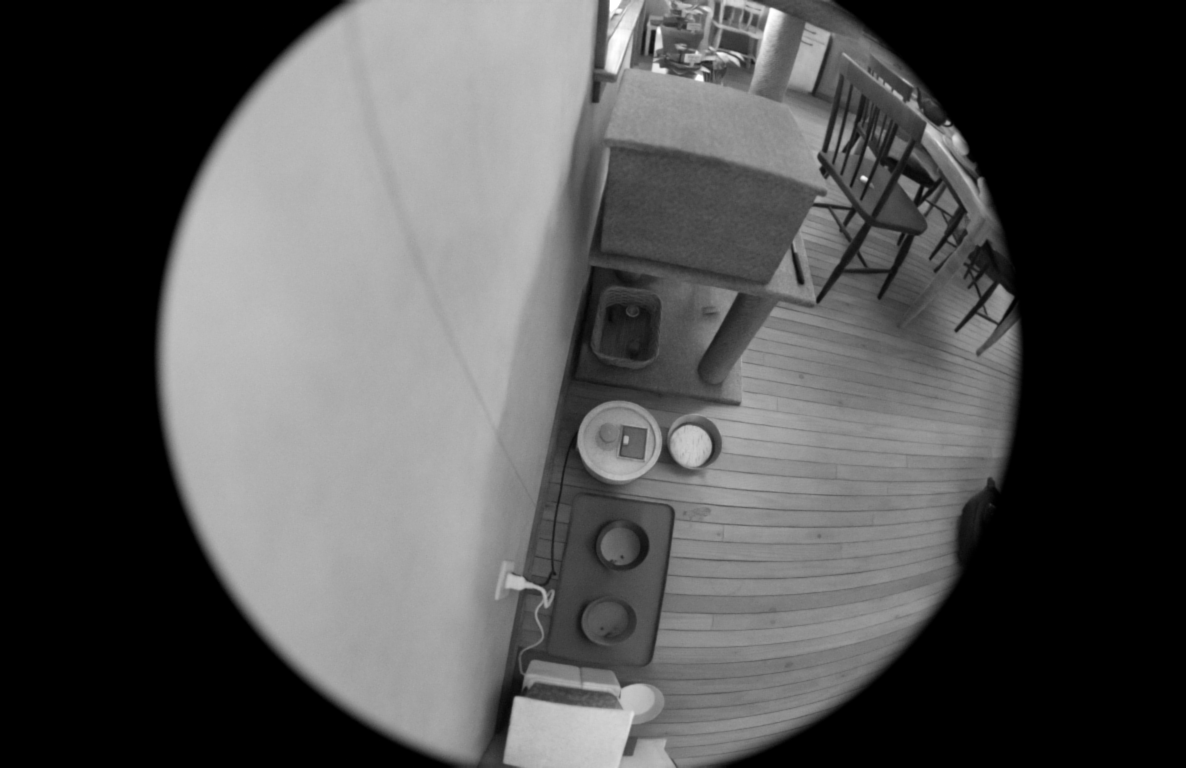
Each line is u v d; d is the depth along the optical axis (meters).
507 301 0.398
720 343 1.032
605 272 1.370
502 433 0.470
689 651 0.846
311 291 0.118
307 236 0.109
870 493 1.055
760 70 0.668
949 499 1.021
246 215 0.077
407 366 0.207
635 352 1.202
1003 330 1.127
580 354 1.217
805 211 0.576
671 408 1.180
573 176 0.665
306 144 0.093
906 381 1.261
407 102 0.143
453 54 0.163
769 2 0.372
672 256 0.736
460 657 0.358
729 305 1.332
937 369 1.297
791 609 0.892
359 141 0.121
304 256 0.110
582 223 0.940
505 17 0.203
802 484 1.076
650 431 1.044
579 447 1.001
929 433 1.156
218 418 0.077
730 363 1.077
